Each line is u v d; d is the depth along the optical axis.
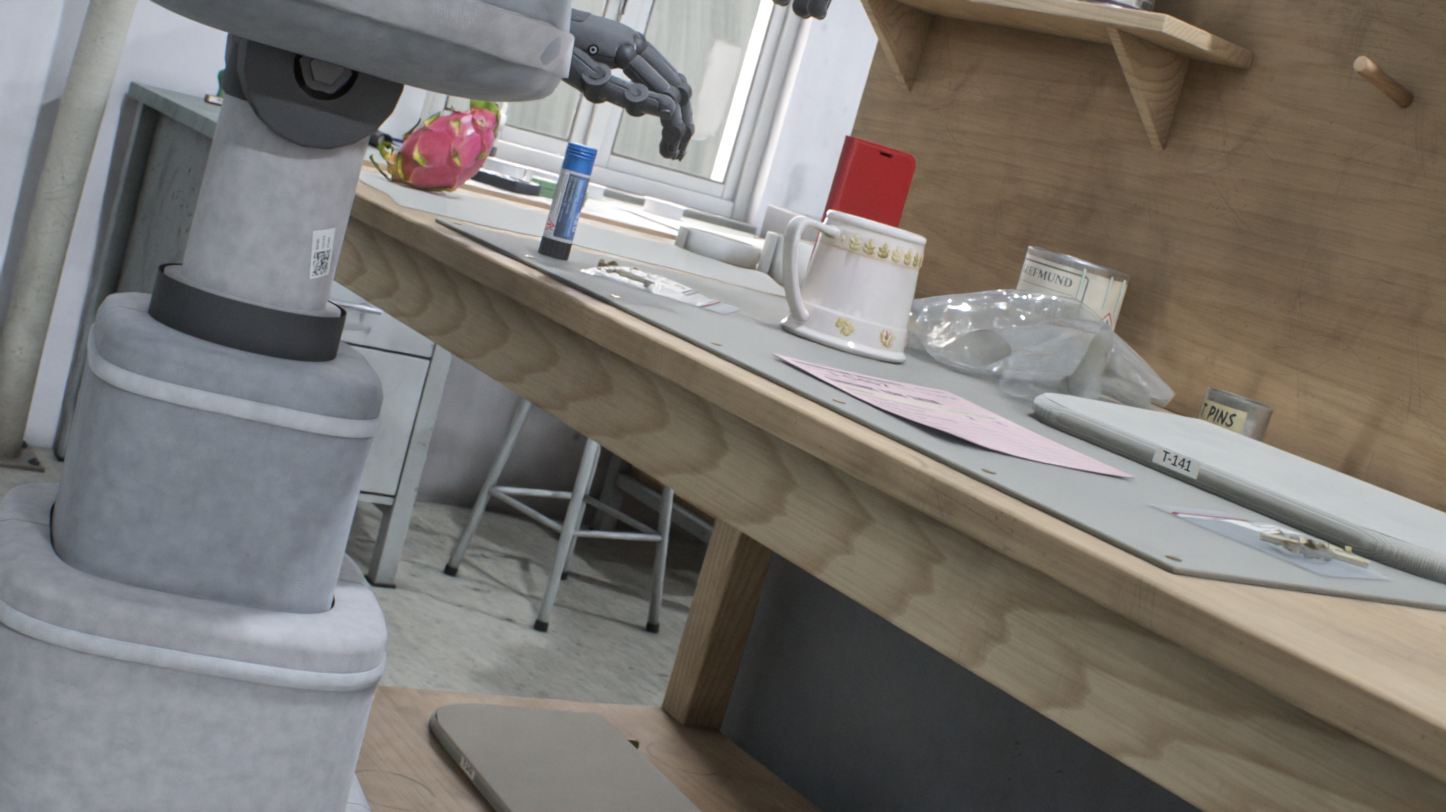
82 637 1.089
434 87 1.101
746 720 2.375
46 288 3.481
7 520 1.183
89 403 1.134
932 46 2.223
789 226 1.414
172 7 1.055
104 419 1.118
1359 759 0.776
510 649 3.334
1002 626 0.970
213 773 1.137
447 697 2.171
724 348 1.210
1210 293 1.810
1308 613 0.855
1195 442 1.305
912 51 2.230
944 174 2.170
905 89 2.247
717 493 1.201
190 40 3.666
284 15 1.019
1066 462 1.119
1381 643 0.830
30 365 3.514
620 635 3.629
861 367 1.341
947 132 2.177
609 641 3.566
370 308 3.270
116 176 3.662
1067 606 0.934
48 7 3.496
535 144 4.206
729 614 2.312
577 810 1.889
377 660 1.189
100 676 1.098
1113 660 0.903
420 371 3.404
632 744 2.159
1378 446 1.620
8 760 1.101
